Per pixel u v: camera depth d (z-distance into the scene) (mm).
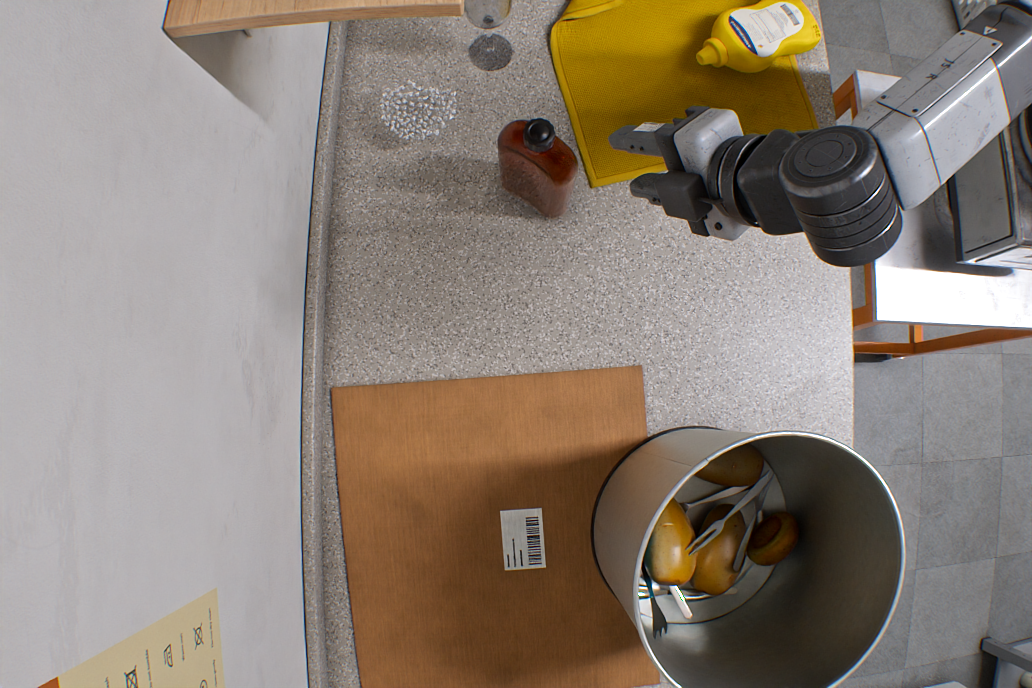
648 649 576
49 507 344
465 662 872
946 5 1924
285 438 806
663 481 653
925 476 1785
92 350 400
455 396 904
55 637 331
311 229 886
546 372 911
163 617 475
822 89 949
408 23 955
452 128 940
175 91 494
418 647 873
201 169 558
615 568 708
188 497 540
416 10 461
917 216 1057
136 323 459
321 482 894
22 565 310
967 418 1800
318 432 884
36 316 338
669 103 944
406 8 458
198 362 568
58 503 354
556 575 883
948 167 434
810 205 436
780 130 490
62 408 364
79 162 372
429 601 879
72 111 357
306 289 880
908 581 1758
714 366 912
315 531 857
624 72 948
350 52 951
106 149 403
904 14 1917
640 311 918
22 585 308
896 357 1709
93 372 401
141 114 445
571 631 876
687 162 537
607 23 955
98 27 370
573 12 936
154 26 444
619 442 899
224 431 623
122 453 436
